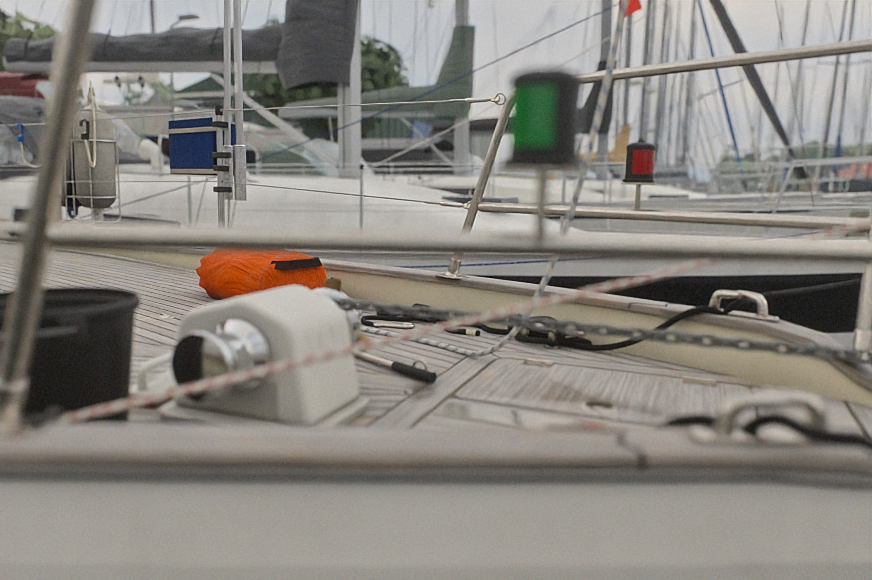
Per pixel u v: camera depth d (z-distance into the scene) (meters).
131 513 0.651
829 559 0.692
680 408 1.173
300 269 1.977
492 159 1.829
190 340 0.922
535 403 1.182
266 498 0.652
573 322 1.049
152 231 0.635
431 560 0.667
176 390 0.737
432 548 0.665
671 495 0.669
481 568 0.671
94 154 3.405
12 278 2.482
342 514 0.656
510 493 0.660
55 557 0.656
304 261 1.972
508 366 1.422
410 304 2.037
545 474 0.646
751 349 0.953
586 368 1.420
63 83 0.604
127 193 6.125
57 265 2.875
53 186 0.629
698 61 1.457
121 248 0.641
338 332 1.085
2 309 0.924
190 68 6.914
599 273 4.627
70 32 0.593
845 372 1.235
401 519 0.659
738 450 0.673
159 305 2.018
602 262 4.597
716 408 1.177
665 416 1.129
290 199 5.585
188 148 2.853
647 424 1.094
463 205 1.890
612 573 0.680
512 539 0.667
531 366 1.426
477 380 1.314
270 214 5.617
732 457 0.663
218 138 2.632
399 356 1.484
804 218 1.315
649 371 1.408
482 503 0.660
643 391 1.267
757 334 1.355
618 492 0.665
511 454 0.652
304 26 6.211
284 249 0.642
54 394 0.825
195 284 2.440
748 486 0.673
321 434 0.690
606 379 1.341
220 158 2.644
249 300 1.000
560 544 0.670
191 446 0.652
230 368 0.906
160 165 6.364
